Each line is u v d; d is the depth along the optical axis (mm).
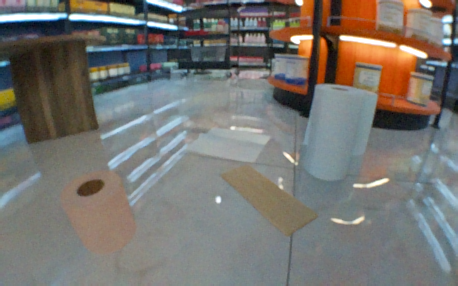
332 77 1041
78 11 1155
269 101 1296
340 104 418
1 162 488
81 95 709
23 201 345
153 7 2372
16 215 301
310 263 284
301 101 1077
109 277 239
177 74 3005
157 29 2623
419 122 878
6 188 372
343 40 945
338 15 901
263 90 1677
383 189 452
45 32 1154
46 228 294
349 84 1007
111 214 268
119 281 237
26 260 219
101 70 1556
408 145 711
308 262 286
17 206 325
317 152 487
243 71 3472
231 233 343
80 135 736
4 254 210
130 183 463
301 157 609
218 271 273
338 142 451
